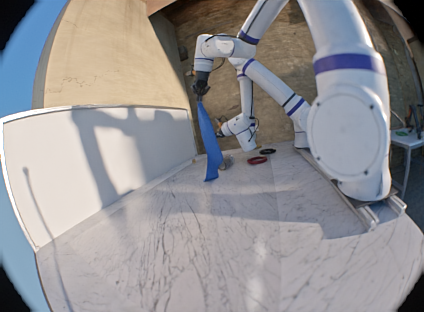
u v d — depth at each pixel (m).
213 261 0.277
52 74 0.366
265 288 0.180
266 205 0.455
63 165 0.479
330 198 0.367
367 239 0.161
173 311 0.154
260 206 0.459
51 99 0.401
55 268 0.172
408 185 0.680
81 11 0.350
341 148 0.171
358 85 0.119
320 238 0.244
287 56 1.588
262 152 1.150
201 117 0.763
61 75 0.430
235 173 0.859
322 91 0.182
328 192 0.401
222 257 0.284
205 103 2.151
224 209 0.496
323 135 0.197
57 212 0.397
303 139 0.930
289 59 1.596
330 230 0.251
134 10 0.887
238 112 2.038
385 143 0.099
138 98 1.093
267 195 0.518
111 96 0.830
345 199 0.316
